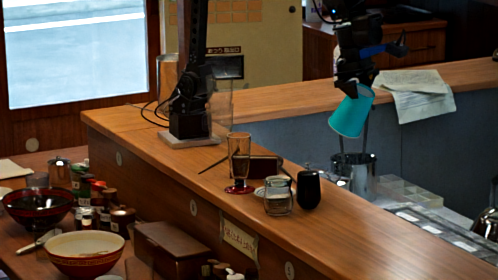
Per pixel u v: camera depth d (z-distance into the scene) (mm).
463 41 6547
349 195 3353
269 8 6039
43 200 3970
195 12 3736
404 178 4461
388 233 3084
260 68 6113
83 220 3614
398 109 4321
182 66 4053
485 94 4506
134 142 3865
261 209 3270
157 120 4089
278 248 3142
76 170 4116
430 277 2822
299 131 4255
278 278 3165
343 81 3352
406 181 4467
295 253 3035
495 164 4596
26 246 3720
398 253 2961
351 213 3223
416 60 6604
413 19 6588
